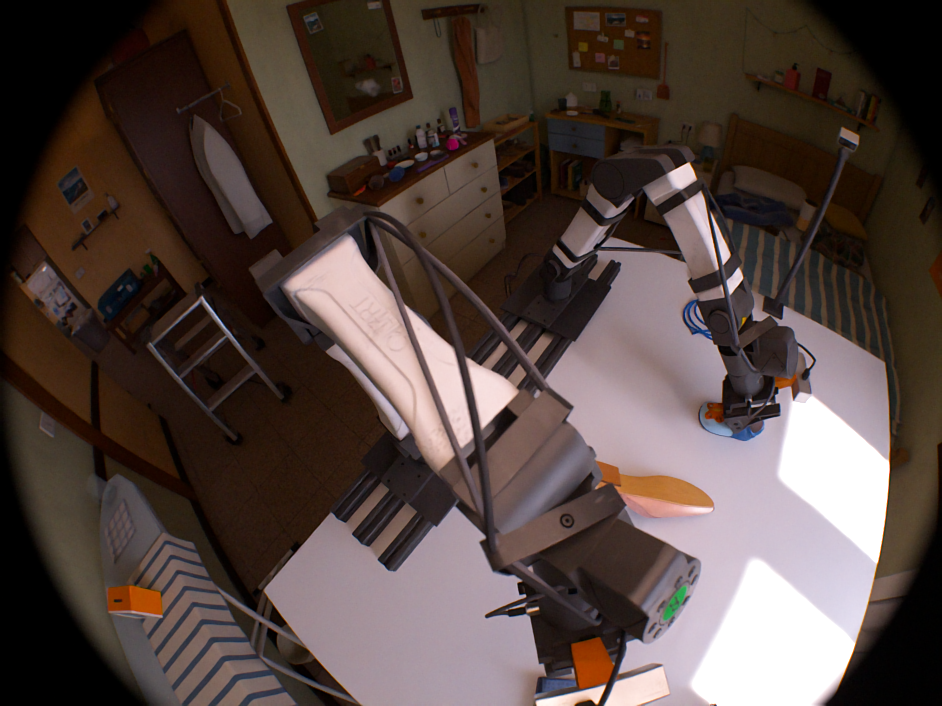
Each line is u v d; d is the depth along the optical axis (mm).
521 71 2296
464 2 1552
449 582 493
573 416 644
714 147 1956
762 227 1493
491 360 753
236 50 897
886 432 451
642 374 674
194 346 2421
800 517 430
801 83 1175
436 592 484
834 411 524
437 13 1467
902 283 907
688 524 484
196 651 409
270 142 1356
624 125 1969
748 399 454
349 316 206
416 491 552
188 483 1596
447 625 449
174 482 1437
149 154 1190
